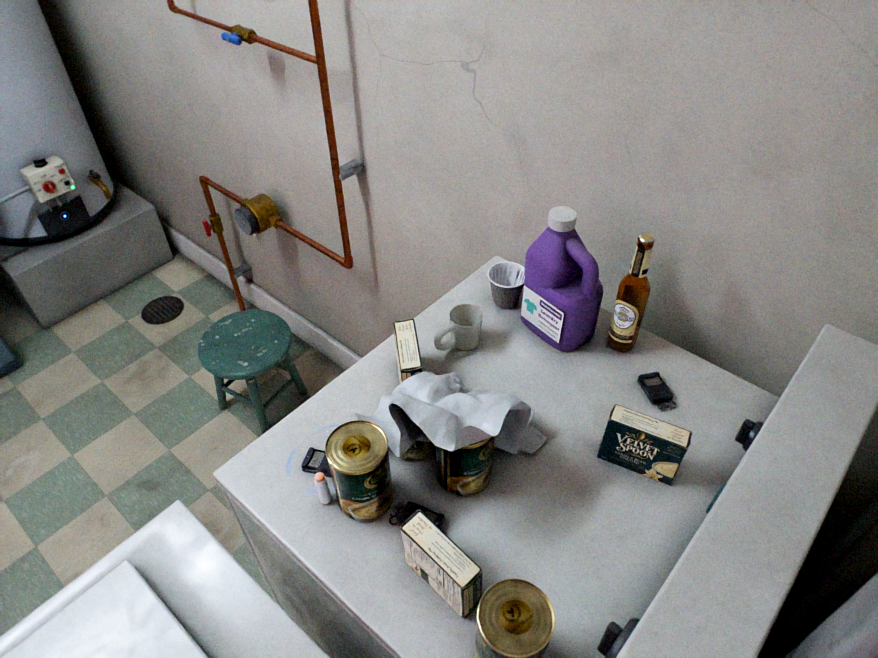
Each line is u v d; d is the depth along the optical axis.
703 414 0.980
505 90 1.160
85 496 1.942
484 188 1.337
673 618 0.595
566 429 0.964
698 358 1.064
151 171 2.577
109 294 2.630
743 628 0.586
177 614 0.771
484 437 0.771
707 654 0.571
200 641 0.748
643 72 0.965
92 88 2.526
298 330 2.391
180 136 2.208
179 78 1.981
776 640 1.322
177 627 0.741
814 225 0.916
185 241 2.701
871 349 0.840
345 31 1.359
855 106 0.797
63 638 0.732
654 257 1.140
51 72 2.149
